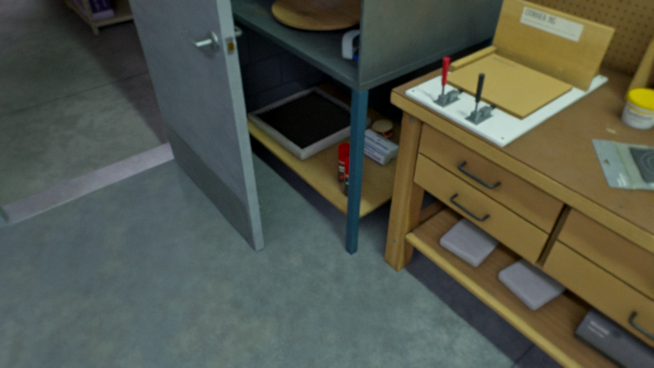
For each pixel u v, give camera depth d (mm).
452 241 1723
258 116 2536
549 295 1542
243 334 1728
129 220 2185
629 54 1491
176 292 1872
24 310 1802
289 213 2229
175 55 1782
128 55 3559
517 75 1461
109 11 3877
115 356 1658
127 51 3614
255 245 2001
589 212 1072
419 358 1659
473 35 1736
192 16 1485
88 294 1862
